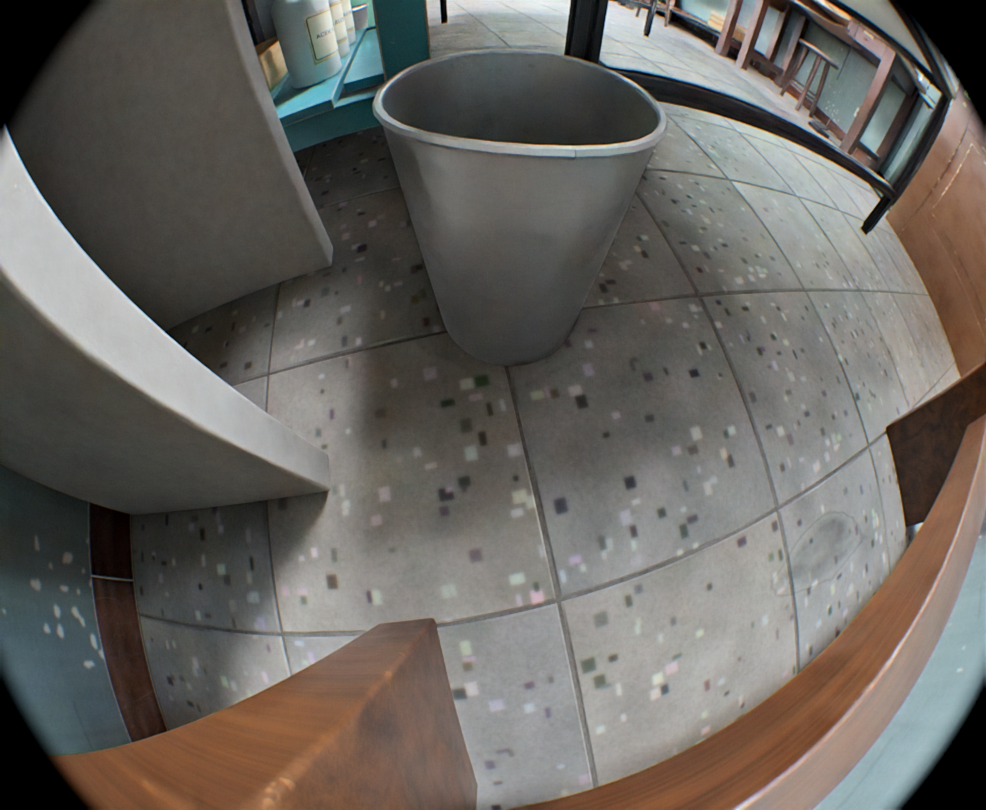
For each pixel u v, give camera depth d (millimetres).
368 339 405
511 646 292
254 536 320
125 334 98
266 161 271
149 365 116
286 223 356
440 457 357
